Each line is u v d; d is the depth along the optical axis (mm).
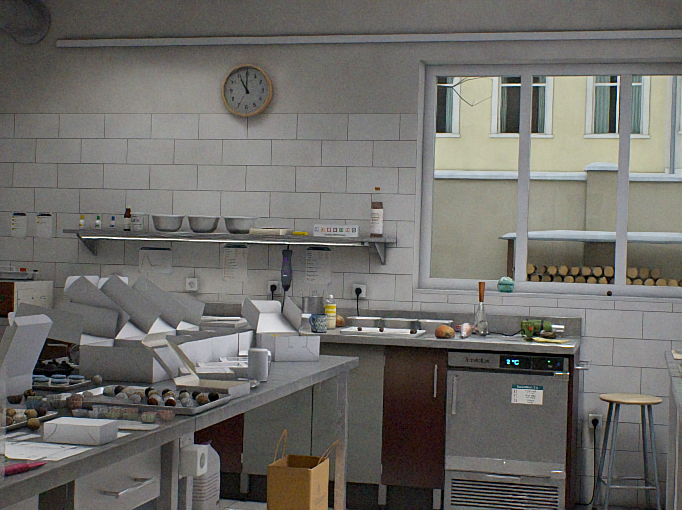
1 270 7131
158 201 6878
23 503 2210
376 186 6555
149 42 6864
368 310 6550
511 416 5713
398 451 5842
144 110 6903
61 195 7032
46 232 7056
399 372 5840
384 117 6543
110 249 6954
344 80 6604
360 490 5962
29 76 7088
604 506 5833
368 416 5879
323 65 6634
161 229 6645
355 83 6588
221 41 6754
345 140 6599
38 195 7070
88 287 4011
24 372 3312
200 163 6813
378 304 6553
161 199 6873
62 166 7031
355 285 6538
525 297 6352
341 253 6605
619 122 6414
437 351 5793
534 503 5819
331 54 6622
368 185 6566
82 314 3994
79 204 7005
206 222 6569
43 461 2326
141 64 6908
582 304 6277
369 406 5878
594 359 6261
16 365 3241
